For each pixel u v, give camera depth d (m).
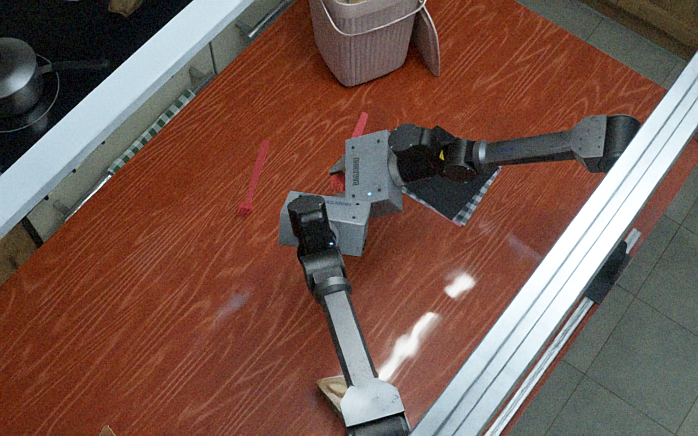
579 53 2.030
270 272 1.785
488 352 0.677
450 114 1.954
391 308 1.749
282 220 1.461
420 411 1.657
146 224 1.834
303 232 1.350
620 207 0.734
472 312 1.745
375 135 1.623
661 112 0.776
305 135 1.930
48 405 1.661
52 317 1.742
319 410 1.658
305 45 2.040
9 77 1.779
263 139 1.926
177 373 1.691
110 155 2.040
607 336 2.594
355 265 1.791
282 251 1.805
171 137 1.929
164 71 0.778
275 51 2.033
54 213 1.979
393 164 1.584
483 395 0.662
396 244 1.812
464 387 0.665
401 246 1.810
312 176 1.884
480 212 1.844
